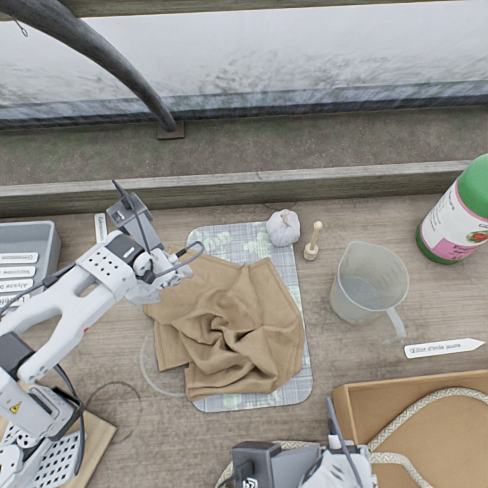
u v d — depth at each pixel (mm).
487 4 843
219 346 538
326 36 1014
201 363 526
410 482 500
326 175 620
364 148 1784
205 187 621
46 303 366
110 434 520
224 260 631
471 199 488
